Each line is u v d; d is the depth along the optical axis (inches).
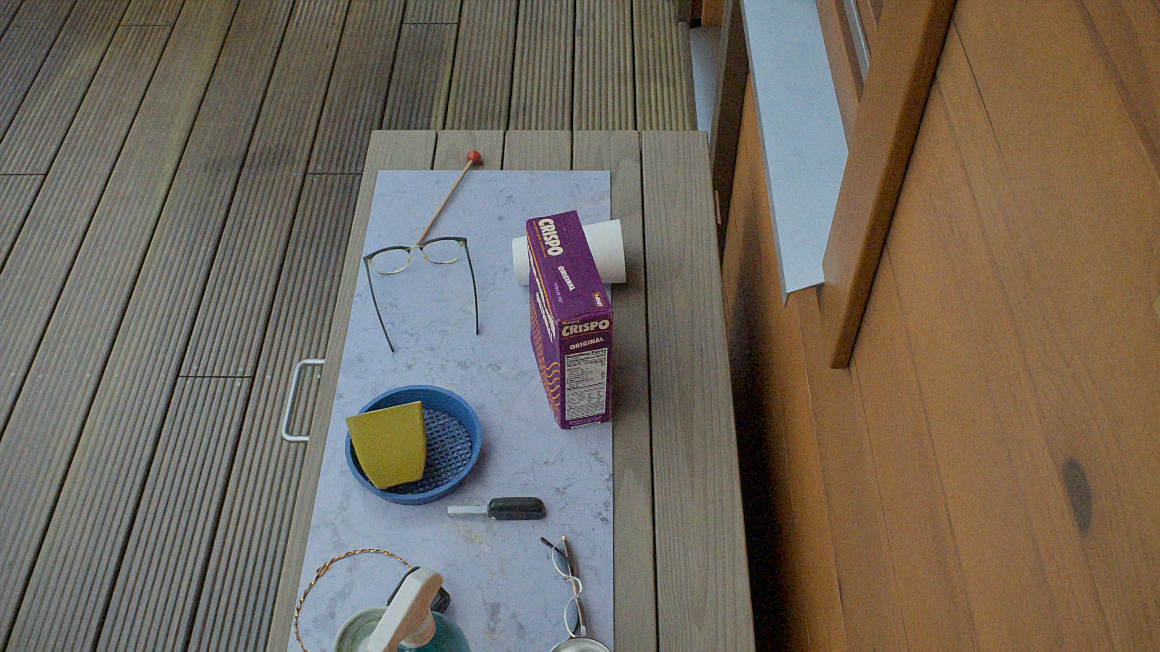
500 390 53.75
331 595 46.83
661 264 59.15
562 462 51.05
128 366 82.83
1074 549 21.75
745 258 70.35
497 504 48.41
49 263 89.93
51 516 74.90
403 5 112.89
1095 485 20.86
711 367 54.64
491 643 45.39
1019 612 24.57
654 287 58.09
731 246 77.62
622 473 50.73
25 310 86.57
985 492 26.83
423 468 48.45
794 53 51.19
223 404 80.47
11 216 93.58
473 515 49.29
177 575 71.61
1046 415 23.20
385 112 101.77
